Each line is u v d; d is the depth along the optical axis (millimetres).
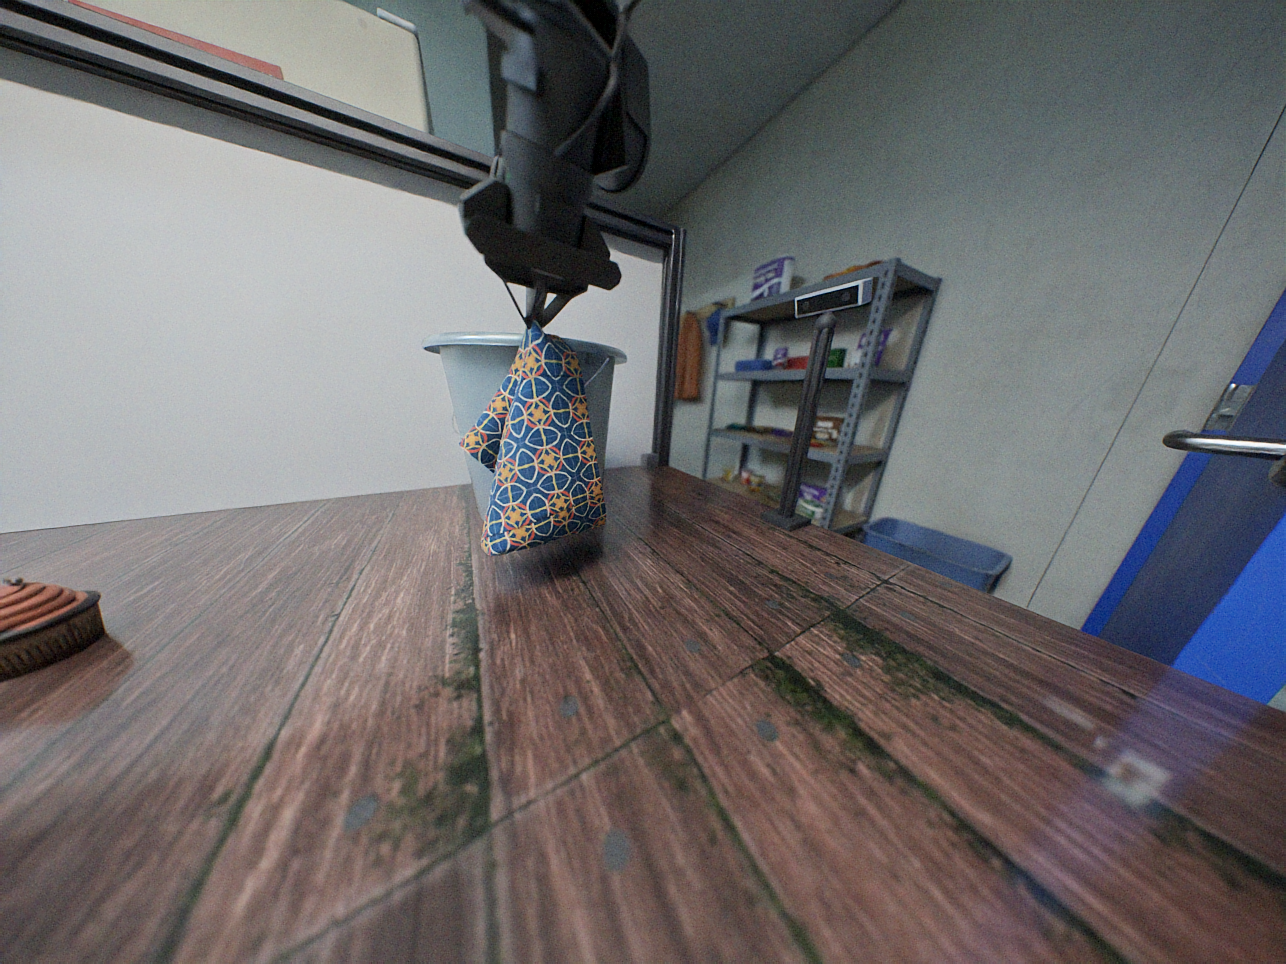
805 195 1577
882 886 131
